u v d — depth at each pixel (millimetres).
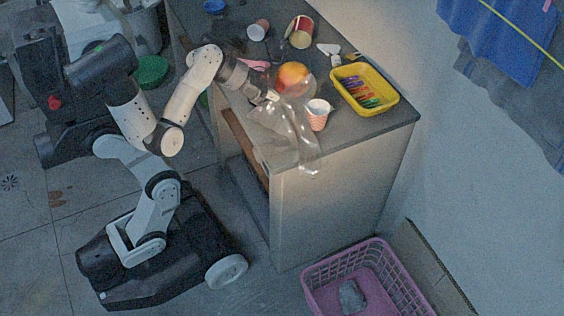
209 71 1131
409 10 1292
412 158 1590
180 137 1104
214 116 2039
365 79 1548
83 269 1624
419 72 1370
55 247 2038
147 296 1722
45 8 970
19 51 852
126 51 861
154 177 1492
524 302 1196
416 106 1455
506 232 1210
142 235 1700
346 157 1444
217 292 1915
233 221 2155
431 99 1363
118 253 1688
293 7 1868
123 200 2230
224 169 2347
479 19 699
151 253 1740
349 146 1381
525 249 1143
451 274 1577
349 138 1370
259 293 1914
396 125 1416
